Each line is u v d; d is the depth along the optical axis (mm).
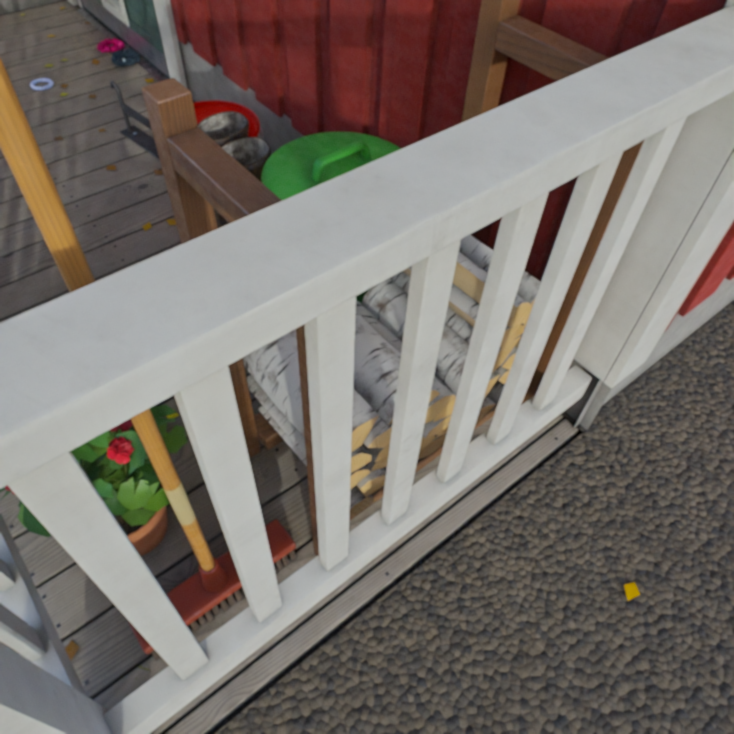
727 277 1474
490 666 1127
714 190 915
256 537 759
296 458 1384
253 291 434
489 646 1149
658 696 1104
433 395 1088
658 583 1233
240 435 586
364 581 1215
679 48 700
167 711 925
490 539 1281
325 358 596
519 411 1251
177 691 913
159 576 1222
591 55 926
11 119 415
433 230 505
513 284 768
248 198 680
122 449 946
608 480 1377
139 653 1120
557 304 918
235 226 478
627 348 1196
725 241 1229
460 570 1238
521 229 687
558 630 1171
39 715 627
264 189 691
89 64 2499
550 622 1179
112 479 1025
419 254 515
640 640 1164
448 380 1165
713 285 1383
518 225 676
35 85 2381
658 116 640
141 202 1955
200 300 427
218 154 732
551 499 1343
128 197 1960
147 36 2392
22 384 377
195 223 863
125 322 412
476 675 1117
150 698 906
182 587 1125
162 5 2096
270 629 992
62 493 475
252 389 1201
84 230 1852
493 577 1231
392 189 515
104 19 2673
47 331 405
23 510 953
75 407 376
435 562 1246
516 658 1137
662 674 1128
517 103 611
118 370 386
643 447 1434
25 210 1903
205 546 1003
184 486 1332
